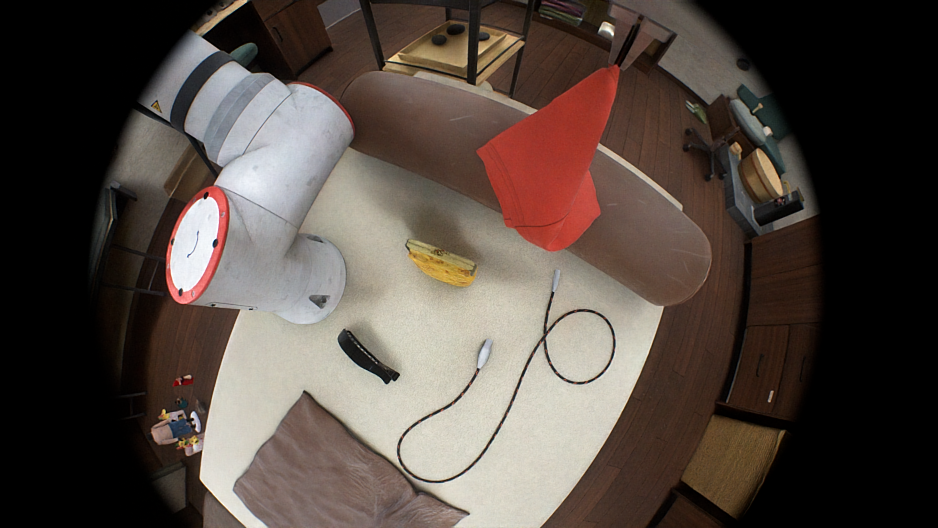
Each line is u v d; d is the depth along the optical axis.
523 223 0.268
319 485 0.282
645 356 0.324
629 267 0.253
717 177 1.044
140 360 0.810
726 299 0.895
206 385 0.819
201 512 0.619
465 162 0.258
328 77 1.153
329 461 0.290
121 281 0.705
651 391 0.829
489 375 0.321
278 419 0.304
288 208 0.193
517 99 1.084
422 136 0.256
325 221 0.359
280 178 0.174
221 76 0.098
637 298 0.339
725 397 0.763
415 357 0.325
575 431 0.305
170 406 0.772
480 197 0.295
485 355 0.314
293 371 0.319
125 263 0.718
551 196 0.211
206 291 0.131
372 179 0.373
